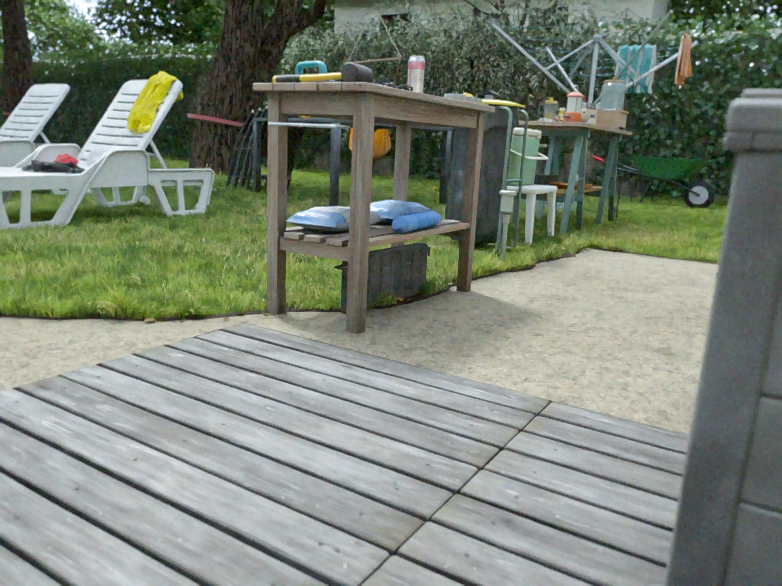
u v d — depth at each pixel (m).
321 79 1.881
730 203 0.566
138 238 3.265
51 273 2.487
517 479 1.123
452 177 3.624
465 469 1.141
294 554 0.883
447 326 2.072
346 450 1.192
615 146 5.271
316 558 0.877
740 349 0.579
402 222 2.099
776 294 0.558
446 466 1.149
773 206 0.547
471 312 2.264
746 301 0.570
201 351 1.690
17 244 2.924
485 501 1.051
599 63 8.713
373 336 1.924
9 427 1.213
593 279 2.975
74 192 3.690
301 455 1.162
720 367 0.591
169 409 1.326
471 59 9.663
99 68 14.524
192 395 1.405
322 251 1.968
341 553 0.891
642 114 8.561
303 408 1.370
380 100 1.860
